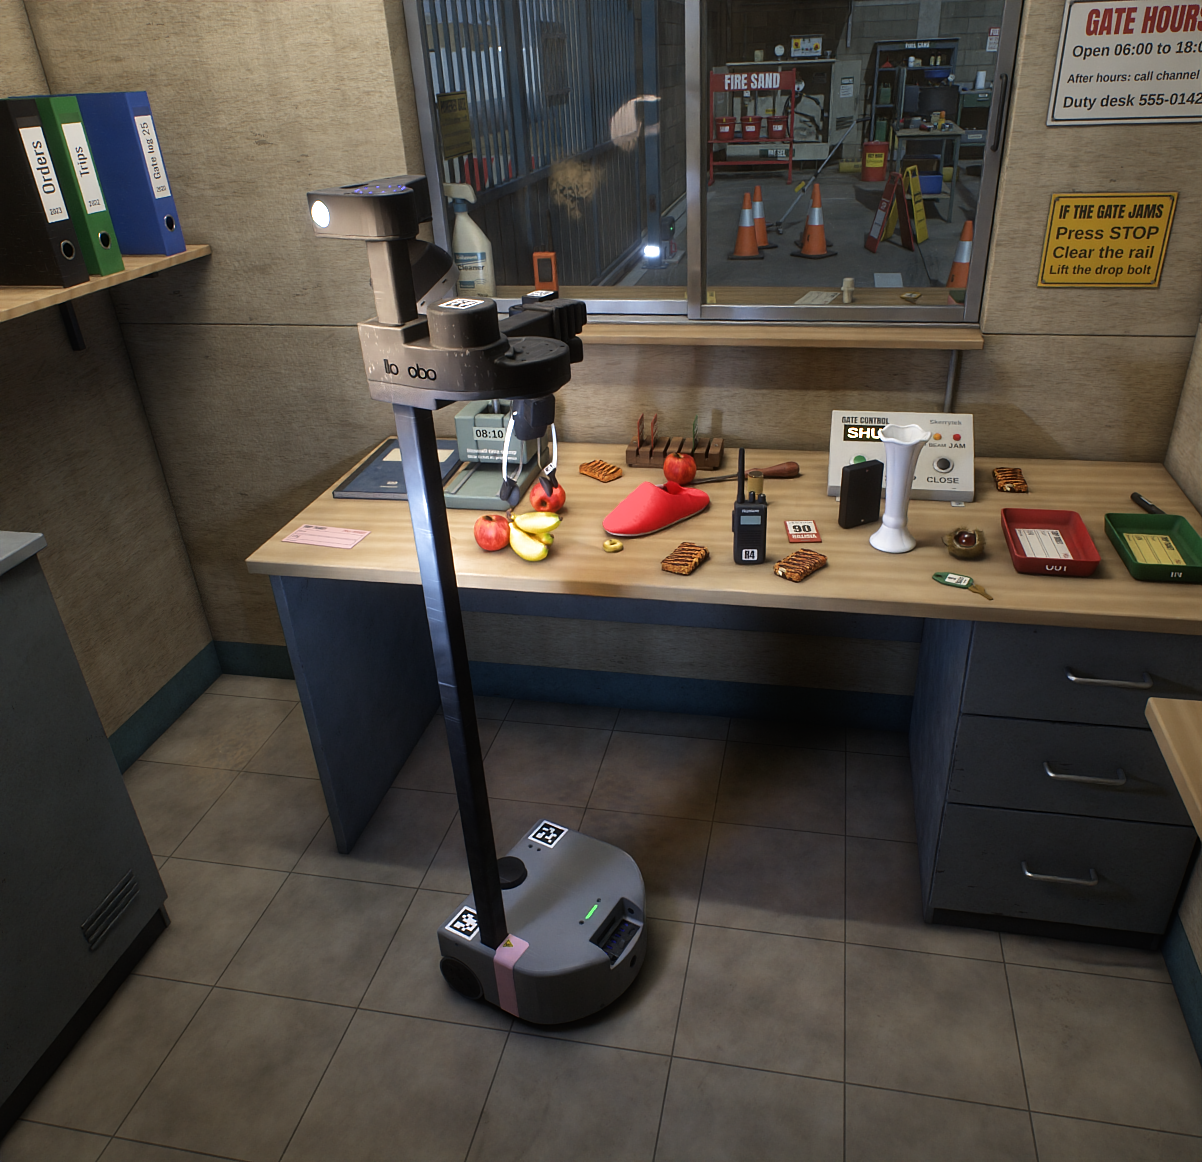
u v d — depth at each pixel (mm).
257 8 1912
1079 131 1748
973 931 1905
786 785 2301
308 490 2447
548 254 2315
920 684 2249
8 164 1686
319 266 2149
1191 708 1048
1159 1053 1664
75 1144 1592
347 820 2135
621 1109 1610
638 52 8816
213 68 1984
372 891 2054
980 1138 1546
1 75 1953
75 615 2240
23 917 1588
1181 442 1914
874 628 2286
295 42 1929
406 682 2402
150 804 2324
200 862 2148
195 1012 1806
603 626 2479
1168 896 1761
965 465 1881
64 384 2165
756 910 1971
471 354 1131
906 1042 1699
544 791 2313
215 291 2227
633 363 2121
